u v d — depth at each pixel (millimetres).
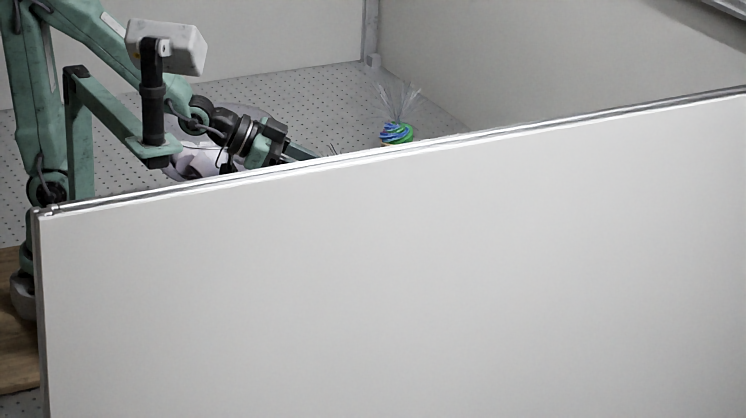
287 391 1970
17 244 2851
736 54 2602
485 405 2147
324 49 3744
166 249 1799
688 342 2291
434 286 2015
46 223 1712
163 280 1814
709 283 2260
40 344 1801
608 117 2048
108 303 1792
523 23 3171
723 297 2287
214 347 1888
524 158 1999
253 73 3679
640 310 2216
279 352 1939
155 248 1791
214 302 1861
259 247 1860
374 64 3758
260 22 3632
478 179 1977
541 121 2026
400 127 3240
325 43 3739
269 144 2463
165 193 1782
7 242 2856
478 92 3379
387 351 2022
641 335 2238
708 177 2171
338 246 1915
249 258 1859
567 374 2198
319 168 1863
